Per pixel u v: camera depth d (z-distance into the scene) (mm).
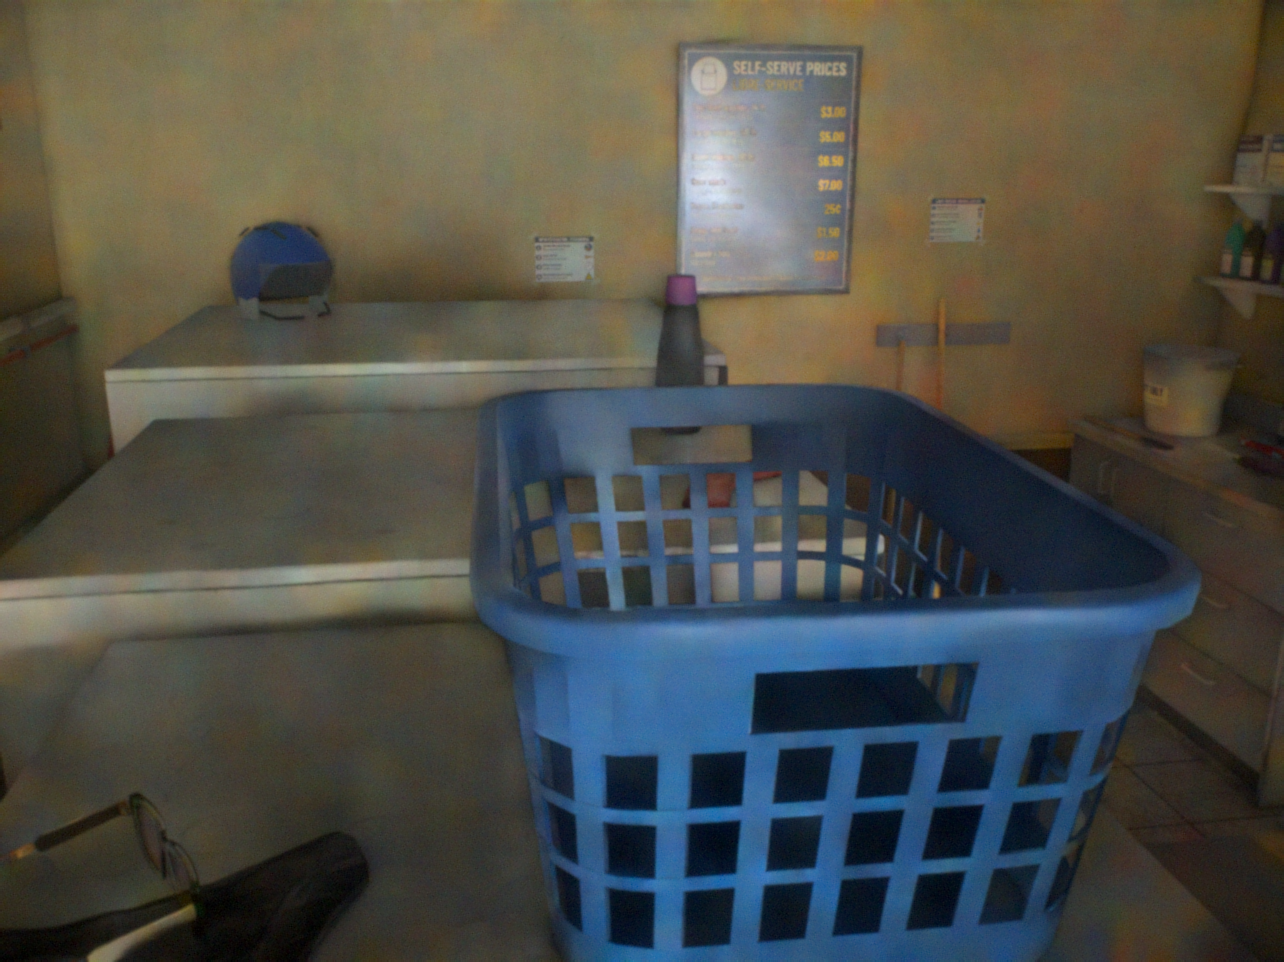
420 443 1773
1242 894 2955
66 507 1449
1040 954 715
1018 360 4241
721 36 3761
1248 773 3473
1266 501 3239
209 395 1972
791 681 1096
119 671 1128
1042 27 3915
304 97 3617
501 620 589
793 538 1168
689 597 1325
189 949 717
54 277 3602
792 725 1011
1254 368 4139
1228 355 4043
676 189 3875
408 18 3601
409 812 887
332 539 1331
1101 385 4321
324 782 929
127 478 1579
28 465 3320
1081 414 4342
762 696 1065
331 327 2409
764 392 1139
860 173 3957
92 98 3525
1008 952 695
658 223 3898
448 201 3772
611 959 671
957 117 3955
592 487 1540
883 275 4071
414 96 3667
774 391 1140
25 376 3326
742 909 655
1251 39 4040
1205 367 3884
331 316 2572
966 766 891
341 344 2194
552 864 680
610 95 3758
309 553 1284
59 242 3624
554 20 3668
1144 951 734
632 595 1314
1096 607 589
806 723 1015
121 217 3632
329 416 1954
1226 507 3420
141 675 1119
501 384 2045
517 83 3704
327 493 1511
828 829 640
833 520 1160
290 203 3698
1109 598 594
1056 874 746
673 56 3755
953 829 856
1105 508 746
